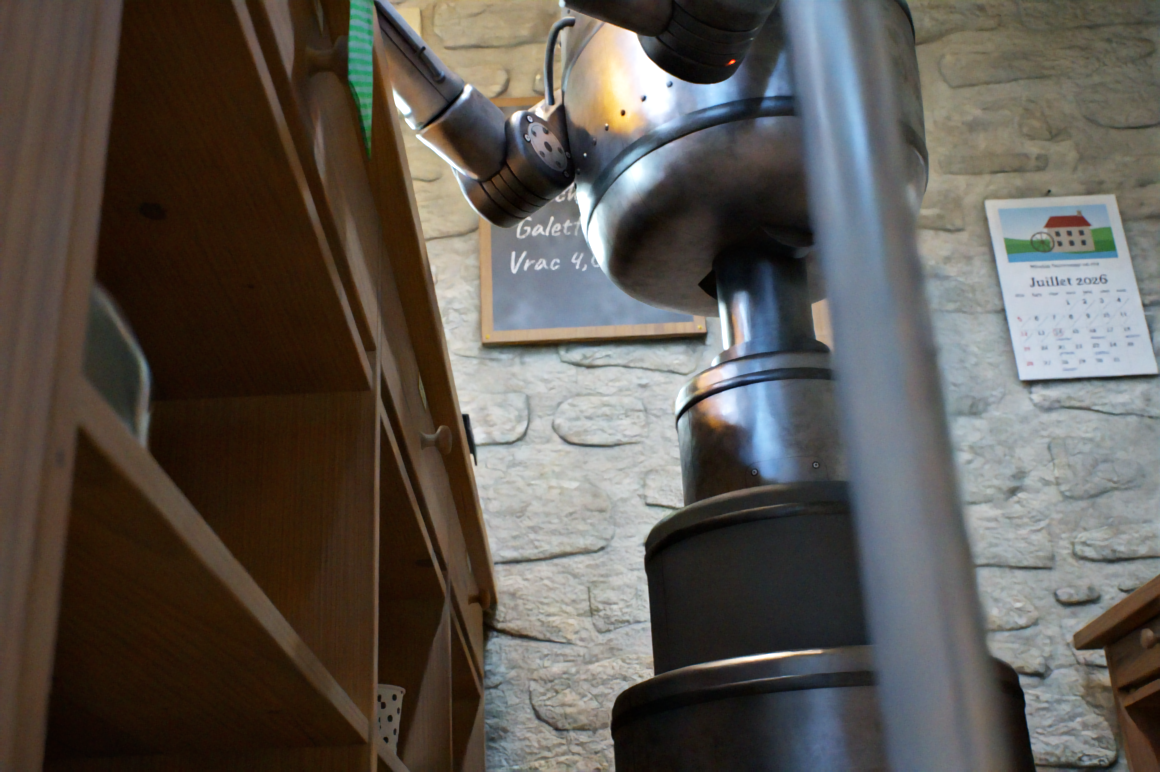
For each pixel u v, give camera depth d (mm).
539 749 2476
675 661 1240
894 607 283
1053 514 2649
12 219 445
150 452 1161
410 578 1724
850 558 1197
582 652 2547
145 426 1170
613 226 1444
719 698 1133
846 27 339
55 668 772
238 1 722
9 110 462
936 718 271
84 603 650
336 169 1010
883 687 283
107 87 484
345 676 1082
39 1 481
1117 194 2938
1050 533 2633
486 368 2783
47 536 407
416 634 1802
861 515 297
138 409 1177
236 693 859
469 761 2422
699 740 1135
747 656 1142
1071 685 2517
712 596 1219
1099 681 2521
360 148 1158
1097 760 2454
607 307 2803
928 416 297
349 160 1080
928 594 281
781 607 1183
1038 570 2604
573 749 2476
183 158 841
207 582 627
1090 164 2965
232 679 821
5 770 374
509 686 2521
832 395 1312
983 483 2669
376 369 1191
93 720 917
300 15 887
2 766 374
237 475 1152
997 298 2834
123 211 894
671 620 1257
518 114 1479
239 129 816
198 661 773
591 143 1467
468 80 3065
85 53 472
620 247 1458
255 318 1044
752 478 1283
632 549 2627
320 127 946
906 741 274
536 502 2662
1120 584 2589
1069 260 2853
